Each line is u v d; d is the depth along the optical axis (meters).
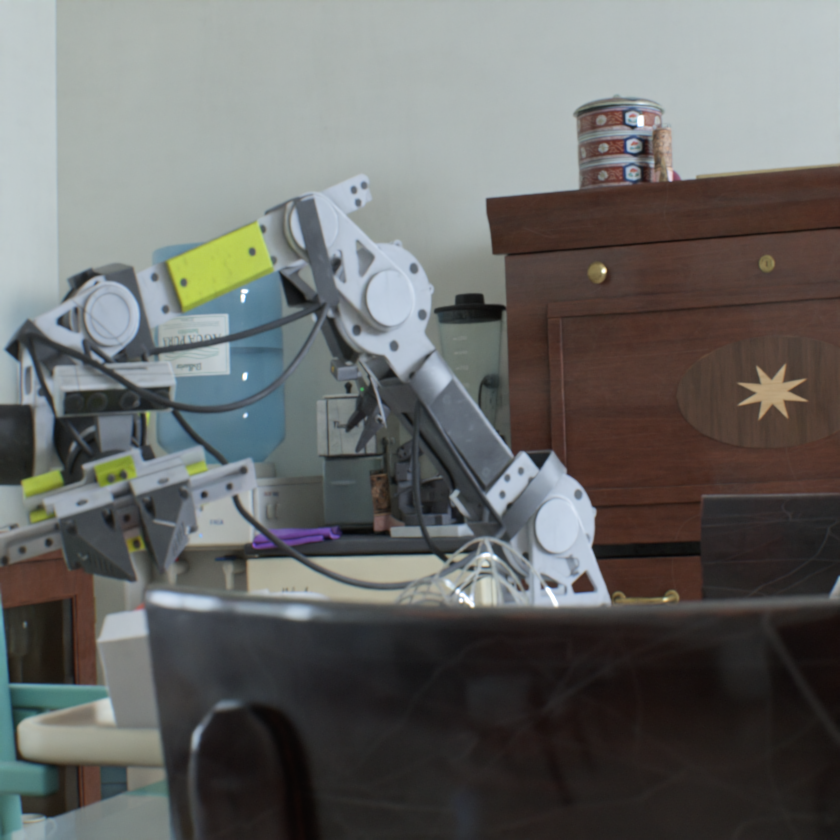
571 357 3.184
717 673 0.607
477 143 3.747
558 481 1.554
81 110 4.047
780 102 3.556
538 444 3.193
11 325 3.848
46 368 1.366
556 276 3.201
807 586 1.753
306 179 3.862
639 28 3.654
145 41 4.006
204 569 3.597
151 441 3.943
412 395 1.497
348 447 3.518
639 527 3.128
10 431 1.361
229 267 1.438
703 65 3.608
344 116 3.844
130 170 3.998
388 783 0.661
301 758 0.681
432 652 0.644
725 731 0.609
